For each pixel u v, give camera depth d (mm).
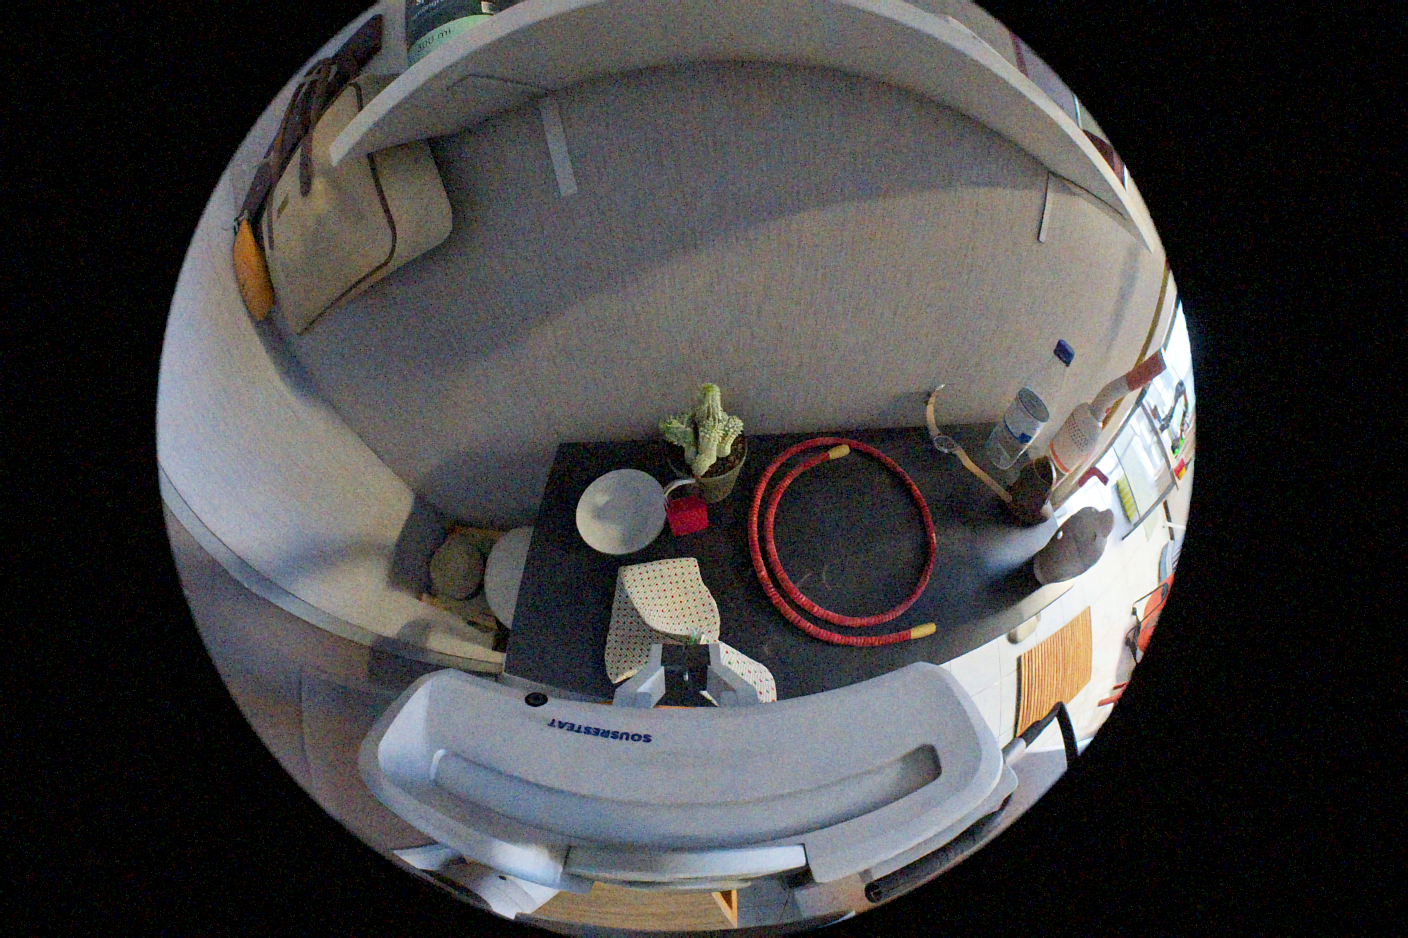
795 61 112
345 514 469
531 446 504
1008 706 397
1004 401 355
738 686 93
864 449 373
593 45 79
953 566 255
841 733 56
